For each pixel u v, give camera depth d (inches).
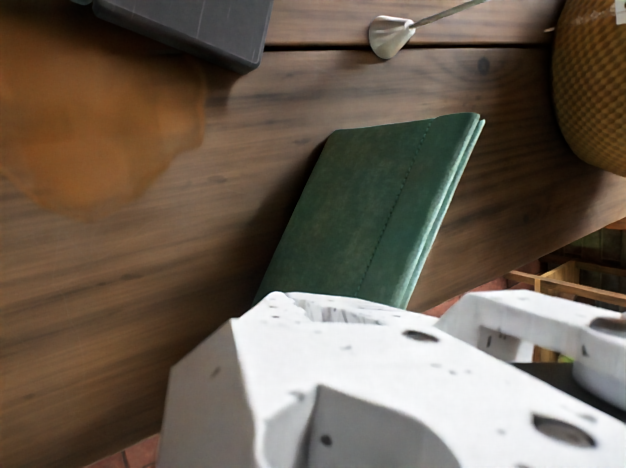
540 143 13.90
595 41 11.55
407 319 3.30
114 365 7.58
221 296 8.53
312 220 8.15
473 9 11.40
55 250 6.86
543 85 13.59
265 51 8.43
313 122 9.16
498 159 12.79
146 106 7.33
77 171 6.87
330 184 8.21
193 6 6.90
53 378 7.08
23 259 6.64
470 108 11.82
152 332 7.88
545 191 14.42
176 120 7.61
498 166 12.83
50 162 6.65
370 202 7.13
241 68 7.76
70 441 7.34
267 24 7.64
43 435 7.10
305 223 8.30
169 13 6.72
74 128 6.77
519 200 13.65
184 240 7.98
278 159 8.83
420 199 6.28
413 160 6.82
